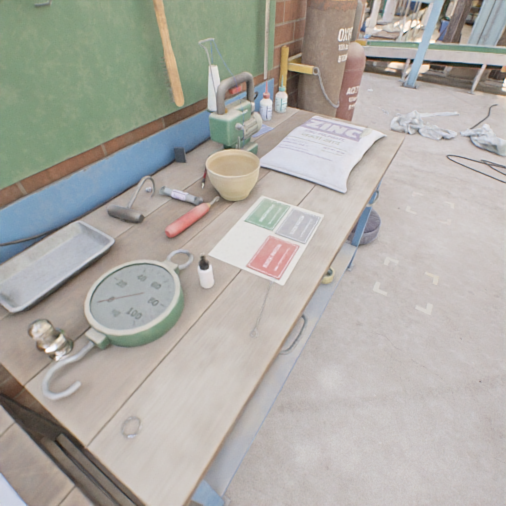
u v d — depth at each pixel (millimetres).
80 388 503
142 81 819
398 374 1397
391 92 4472
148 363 538
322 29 1329
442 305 1686
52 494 445
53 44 607
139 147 920
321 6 1275
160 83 873
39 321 488
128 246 753
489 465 1141
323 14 1292
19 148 628
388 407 1291
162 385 510
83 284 663
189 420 472
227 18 999
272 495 1067
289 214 856
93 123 747
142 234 787
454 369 1418
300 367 1413
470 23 10535
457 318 1625
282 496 1065
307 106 1585
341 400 1309
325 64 1423
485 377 1392
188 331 587
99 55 695
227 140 923
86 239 766
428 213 2307
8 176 630
